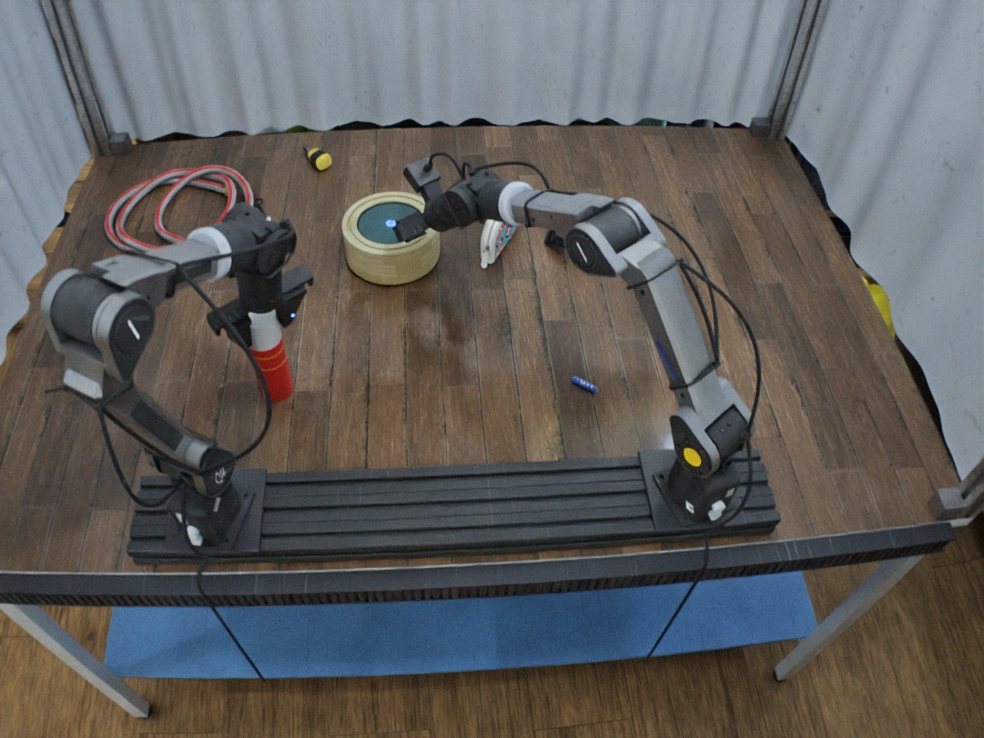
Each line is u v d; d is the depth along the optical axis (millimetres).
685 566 1029
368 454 1130
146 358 1235
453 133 1650
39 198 1376
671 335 889
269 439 1142
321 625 1575
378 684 1719
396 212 1363
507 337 1280
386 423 1166
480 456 1133
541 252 1413
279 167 1565
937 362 1212
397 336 1276
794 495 1098
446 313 1311
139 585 989
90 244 1412
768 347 1281
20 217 1280
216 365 1229
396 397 1197
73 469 1096
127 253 732
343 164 1573
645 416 1185
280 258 904
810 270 1408
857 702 1687
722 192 1548
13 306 1263
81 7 1372
